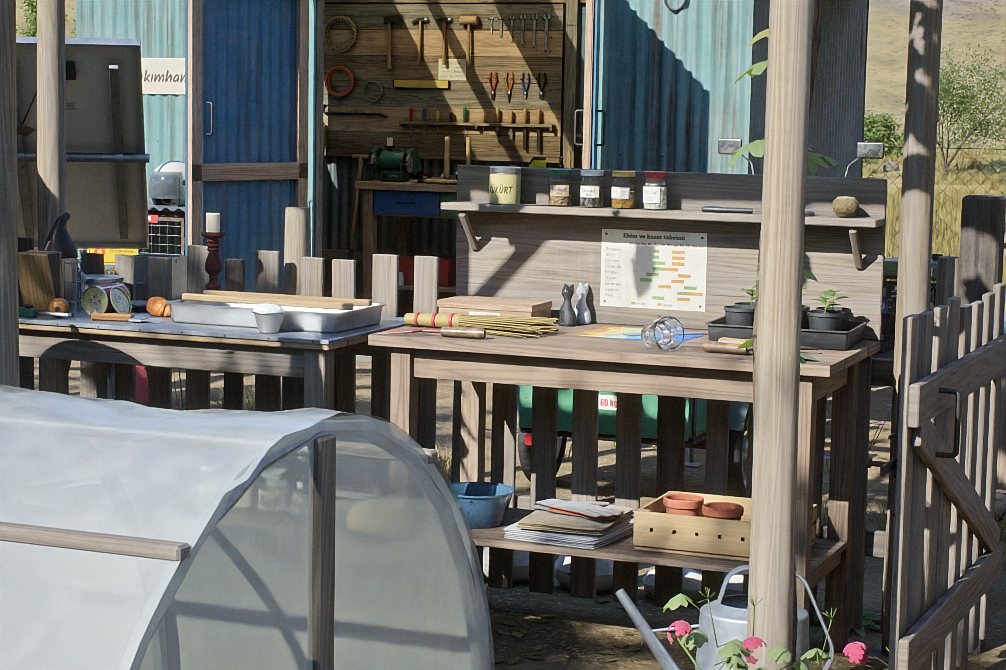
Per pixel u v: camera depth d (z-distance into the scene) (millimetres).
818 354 4924
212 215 5798
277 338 5241
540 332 5159
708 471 5480
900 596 4221
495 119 13382
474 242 5598
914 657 4279
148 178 11366
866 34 12498
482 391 5621
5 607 4588
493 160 13416
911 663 4254
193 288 6027
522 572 5950
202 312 5474
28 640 5255
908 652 4220
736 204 5336
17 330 4556
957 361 4558
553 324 5239
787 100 3787
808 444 4783
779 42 3781
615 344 5048
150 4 11257
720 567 4955
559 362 5018
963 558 4880
